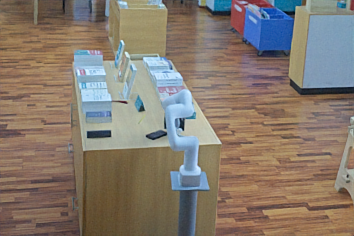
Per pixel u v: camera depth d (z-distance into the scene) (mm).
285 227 4562
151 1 8171
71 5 11202
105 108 4415
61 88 7078
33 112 6357
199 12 11271
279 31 8718
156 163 3962
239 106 6865
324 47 7256
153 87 4991
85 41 8998
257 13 8779
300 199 4971
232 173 5330
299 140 6078
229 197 4934
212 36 9694
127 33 7752
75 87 4911
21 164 5260
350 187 4922
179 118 3959
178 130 4029
